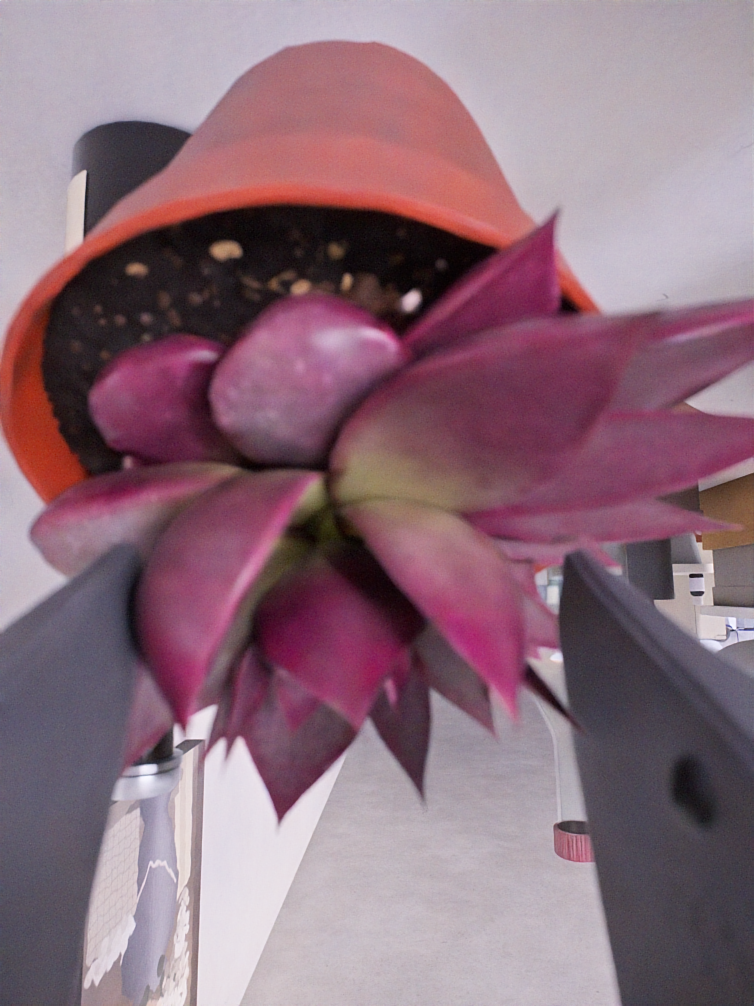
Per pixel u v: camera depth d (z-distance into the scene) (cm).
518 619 7.2
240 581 7.3
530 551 12.7
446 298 8.2
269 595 8.7
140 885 85.6
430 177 8.8
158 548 8.2
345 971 156.3
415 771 9.6
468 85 22.3
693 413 8.1
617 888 7.4
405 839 238.8
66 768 6.9
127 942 81.6
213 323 10.5
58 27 19.8
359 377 8.0
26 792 6.2
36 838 6.4
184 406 9.5
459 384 7.0
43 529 9.8
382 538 7.4
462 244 9.4
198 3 19.1
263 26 19.9
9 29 19.9
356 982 151.8
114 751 8.1
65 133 24.4
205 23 19.8
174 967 97.2
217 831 130.8
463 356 6.6
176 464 10.5
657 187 28.1
